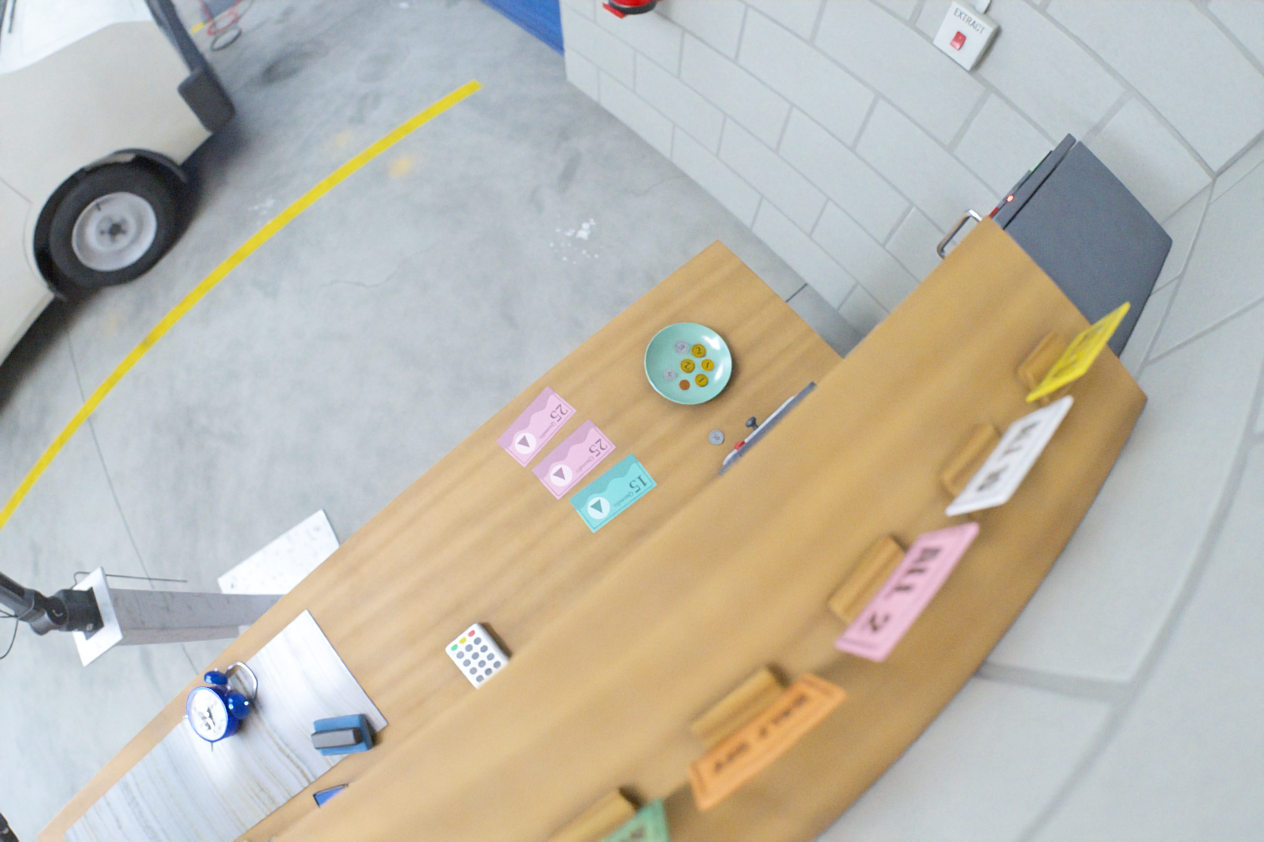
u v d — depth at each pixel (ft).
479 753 1.231
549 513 3.045
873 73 3.881
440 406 6.280
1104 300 2.093
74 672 5.088
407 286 6.716
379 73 7.888
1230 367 1.139
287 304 6.652
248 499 5.918
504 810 1.188
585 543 3.002
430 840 1.153
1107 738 0.724
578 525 3.029
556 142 7.376
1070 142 2.390
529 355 6.464
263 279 6.766
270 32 8.441
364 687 2.740
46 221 4.880
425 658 2.803
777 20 4.207
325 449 6.115
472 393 6.328
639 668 1.303
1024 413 1.498
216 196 7.220
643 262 6.824
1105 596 1.061
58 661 5.103
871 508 1.418
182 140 5.895
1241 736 0.452
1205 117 1.960
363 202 7.101
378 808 1.172
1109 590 1.063
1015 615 1.329
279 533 5.818
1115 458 1.459
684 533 1.399
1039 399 1.494
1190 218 2.190
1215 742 0.492
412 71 7.875
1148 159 2.476
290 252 6.883
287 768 2.558
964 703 1.224
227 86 8.006
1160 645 0.777
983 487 1.272
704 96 5.764
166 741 2.530
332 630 2.825
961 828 0.843
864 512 1.415
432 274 6.764
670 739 1.251
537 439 3.158
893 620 1.103
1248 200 1.564
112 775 2.408
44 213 4.784
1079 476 1.442
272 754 2.577
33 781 4.447
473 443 3.149
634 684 1.291
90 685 5.065
